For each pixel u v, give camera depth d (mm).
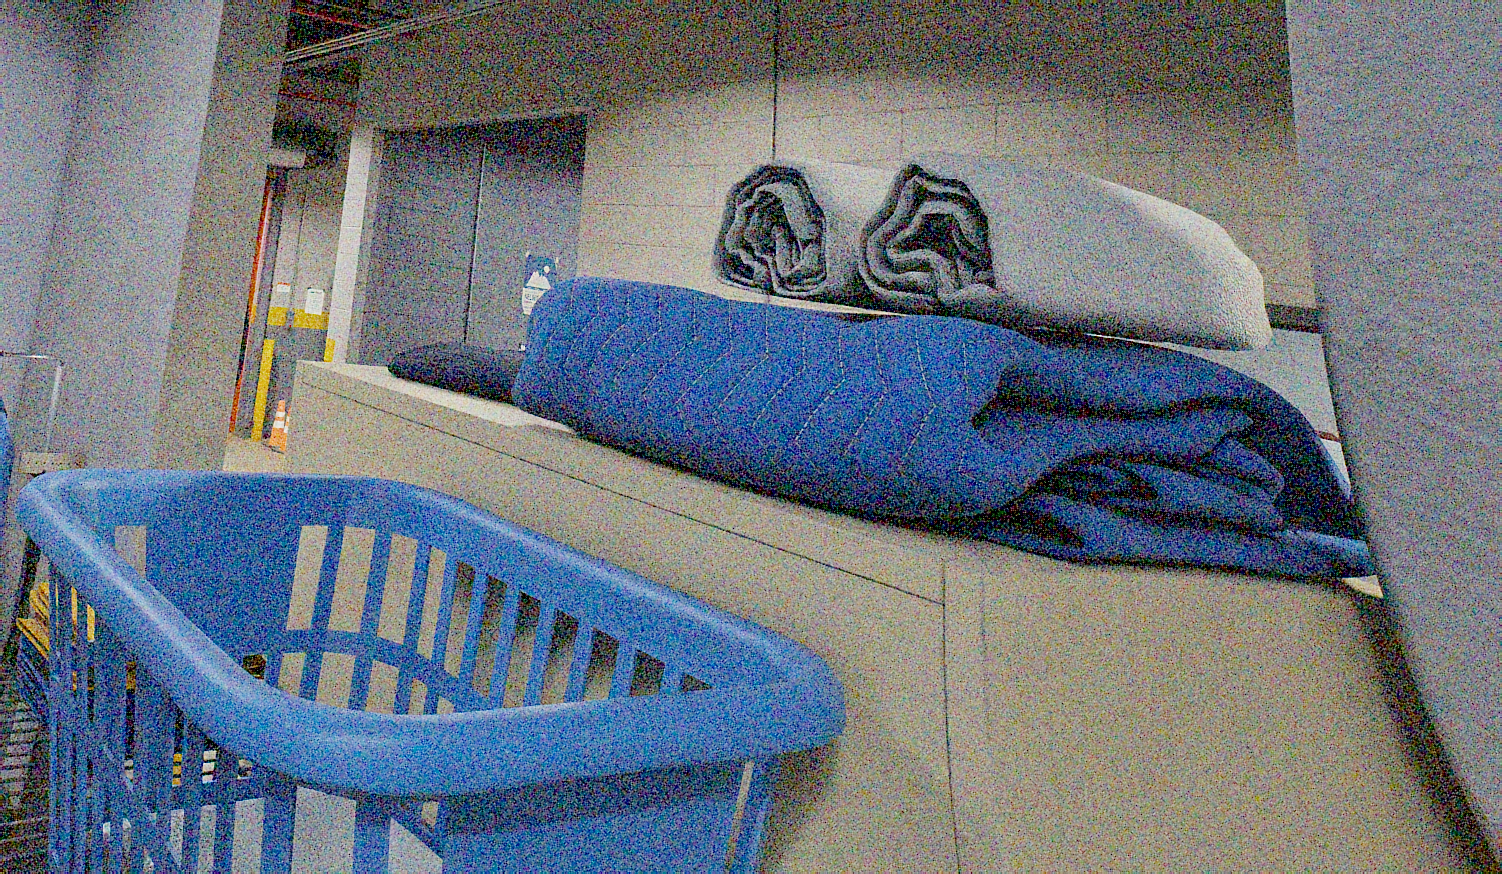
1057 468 721
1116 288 790
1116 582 672
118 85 3628
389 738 488
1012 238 746
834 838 664
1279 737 710
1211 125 3621
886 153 4651
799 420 755
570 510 916
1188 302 829
